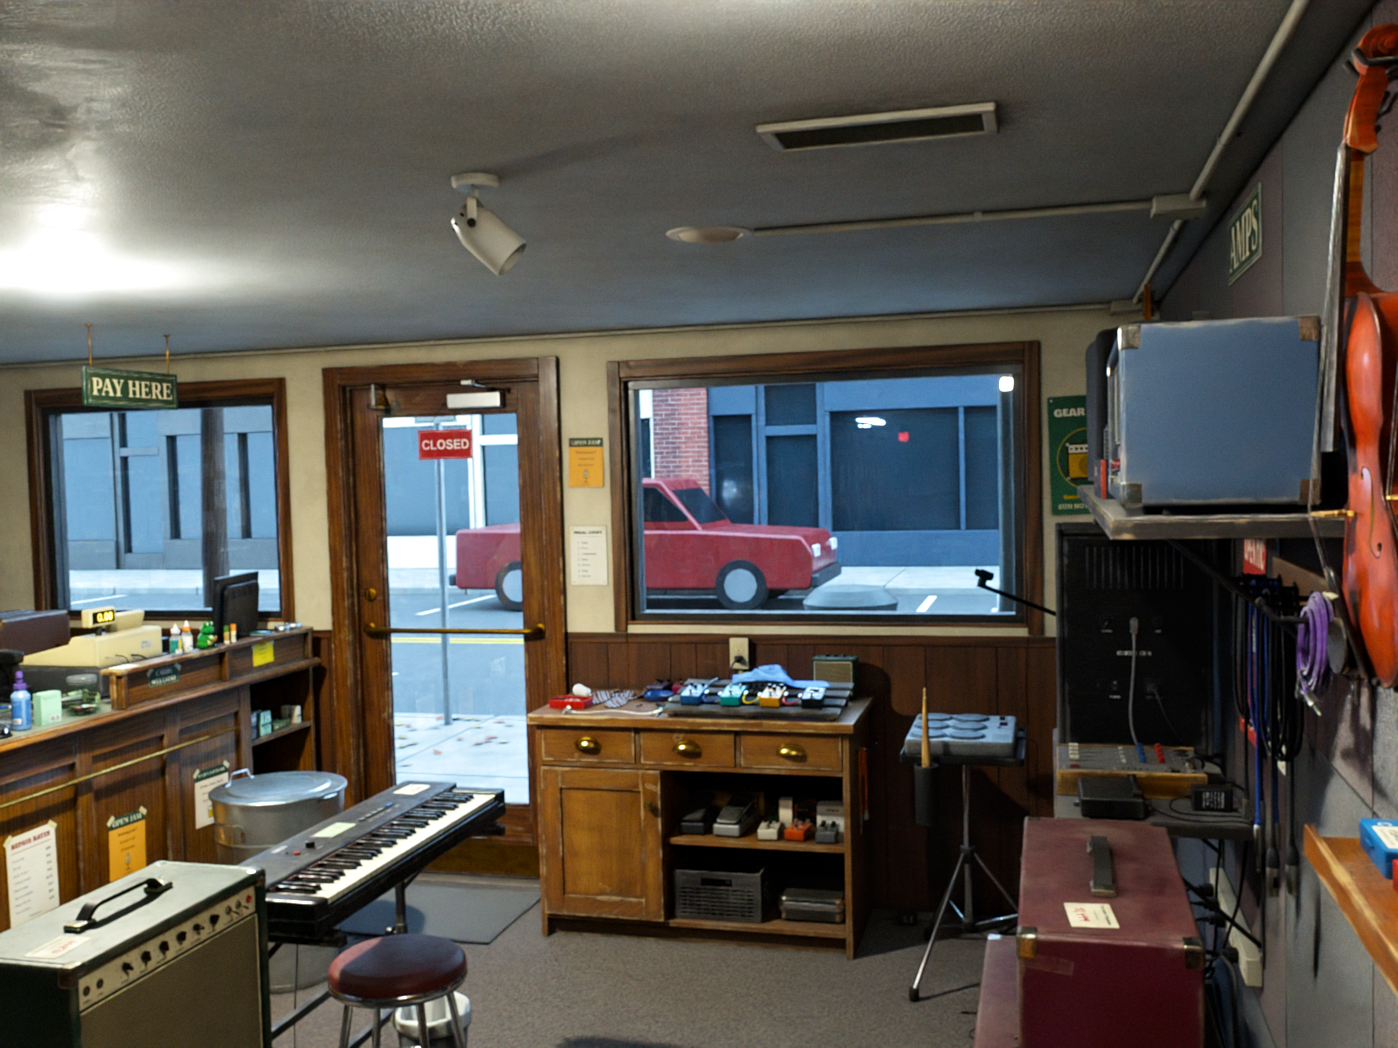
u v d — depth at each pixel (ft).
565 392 16.588
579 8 4.855
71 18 4.821
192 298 12.411
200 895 7.689
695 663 16.316
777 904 15.227
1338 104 5.603
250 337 16.019
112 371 14.578
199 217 8.563
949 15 5.038
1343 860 4.043
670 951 14.635
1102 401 9.893
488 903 16.362
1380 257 4.933
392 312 13.896
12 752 12.284
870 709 15.759
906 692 15.633
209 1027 7.719
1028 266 11.746
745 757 14.432
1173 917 5.709
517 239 7.555
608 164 7.367
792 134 6.693
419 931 15.429
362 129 6.481
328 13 4.839
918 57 5.554
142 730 14.155
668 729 14.653
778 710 14.316
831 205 8.714
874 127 6.576
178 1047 7.444
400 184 7.739
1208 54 5.618
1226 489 5.246
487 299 13.042
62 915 7.398
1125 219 9.519
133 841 14.052
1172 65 5.764
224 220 8.685
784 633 15.993
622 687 16.590
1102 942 5.470
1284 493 5.186
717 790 15.771
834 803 14.958
